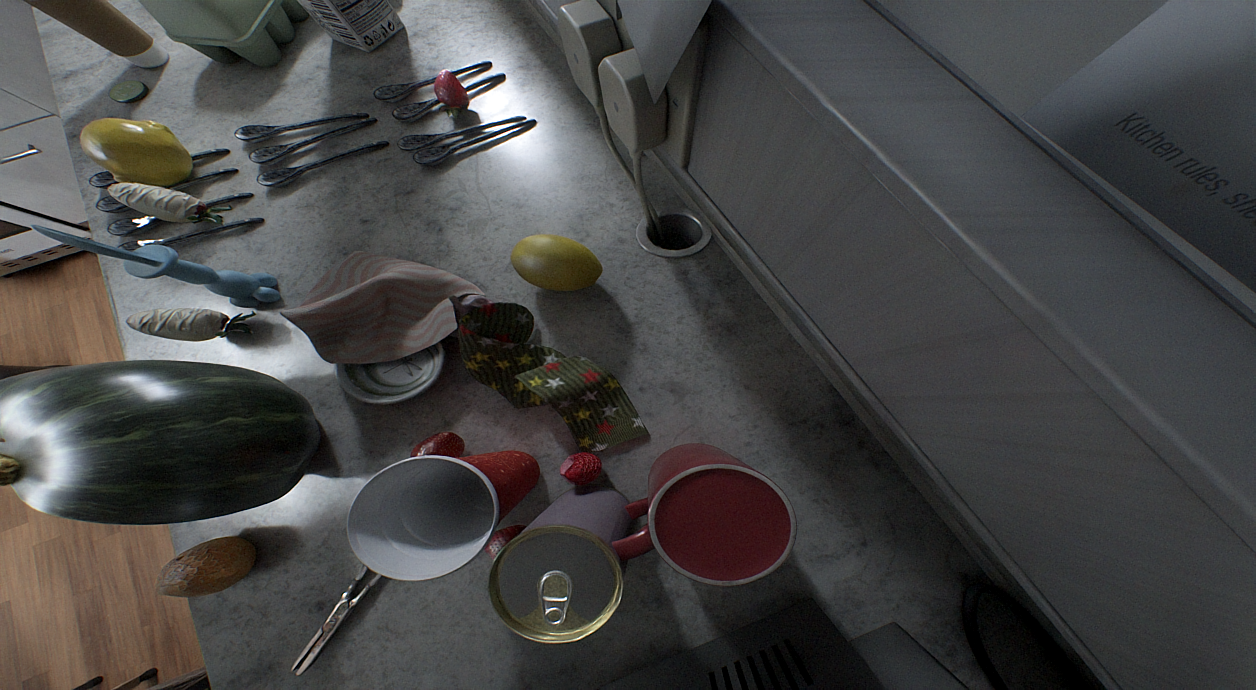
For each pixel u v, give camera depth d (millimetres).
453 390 293
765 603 247
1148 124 83
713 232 321
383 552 171
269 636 251
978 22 102
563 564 177
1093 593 134
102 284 1348
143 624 1050
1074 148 95
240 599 258
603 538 182
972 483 159
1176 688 126
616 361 295
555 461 276
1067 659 228
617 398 282
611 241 324
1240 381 85
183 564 233
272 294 308
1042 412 110
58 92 392
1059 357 95
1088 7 85
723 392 286
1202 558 94
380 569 163
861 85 112
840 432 275
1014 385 113
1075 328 90
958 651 237
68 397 182
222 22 343
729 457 209
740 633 222
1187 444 82
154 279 328
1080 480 112
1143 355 88
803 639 200
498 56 386
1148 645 126
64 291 1346
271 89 384
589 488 258
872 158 108
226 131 371
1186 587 102
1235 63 70
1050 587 153
